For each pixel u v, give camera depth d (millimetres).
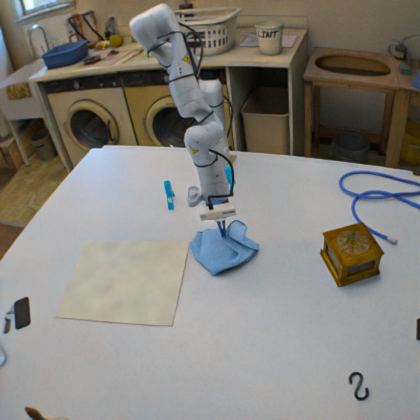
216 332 935
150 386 839
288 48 1946
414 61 2130
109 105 2319
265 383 830
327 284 1010
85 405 804
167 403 807
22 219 2576
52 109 2447
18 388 830
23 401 804
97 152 1597
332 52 2238
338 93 2554
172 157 1498
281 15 2237
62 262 1142
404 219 1157
